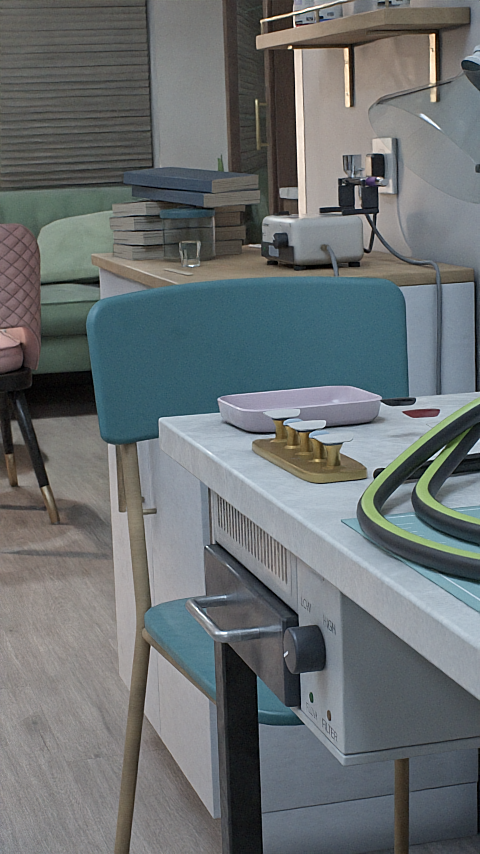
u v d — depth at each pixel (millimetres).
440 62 2277
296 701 1133
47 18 6441
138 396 1921
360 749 1051
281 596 1156
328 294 2018
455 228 2275
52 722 2858
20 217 6347
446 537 947
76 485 4774
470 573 849
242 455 1210
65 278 6084
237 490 1150
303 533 1006
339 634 1036
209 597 1267
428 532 960
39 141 6521
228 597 1261
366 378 2024
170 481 2322
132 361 1916
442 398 1427
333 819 2282
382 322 2022
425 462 1105
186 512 2241
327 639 1061
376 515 944
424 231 2386
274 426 1288
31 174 6523
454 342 2213
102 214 6220
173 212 2454
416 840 2322
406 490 1077
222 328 1990
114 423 1898
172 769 2630
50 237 6174
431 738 1063
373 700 1047
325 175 2794
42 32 6441
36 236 6376
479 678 757
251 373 2005
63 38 6464
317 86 2796
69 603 3580
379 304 2021
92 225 6151
